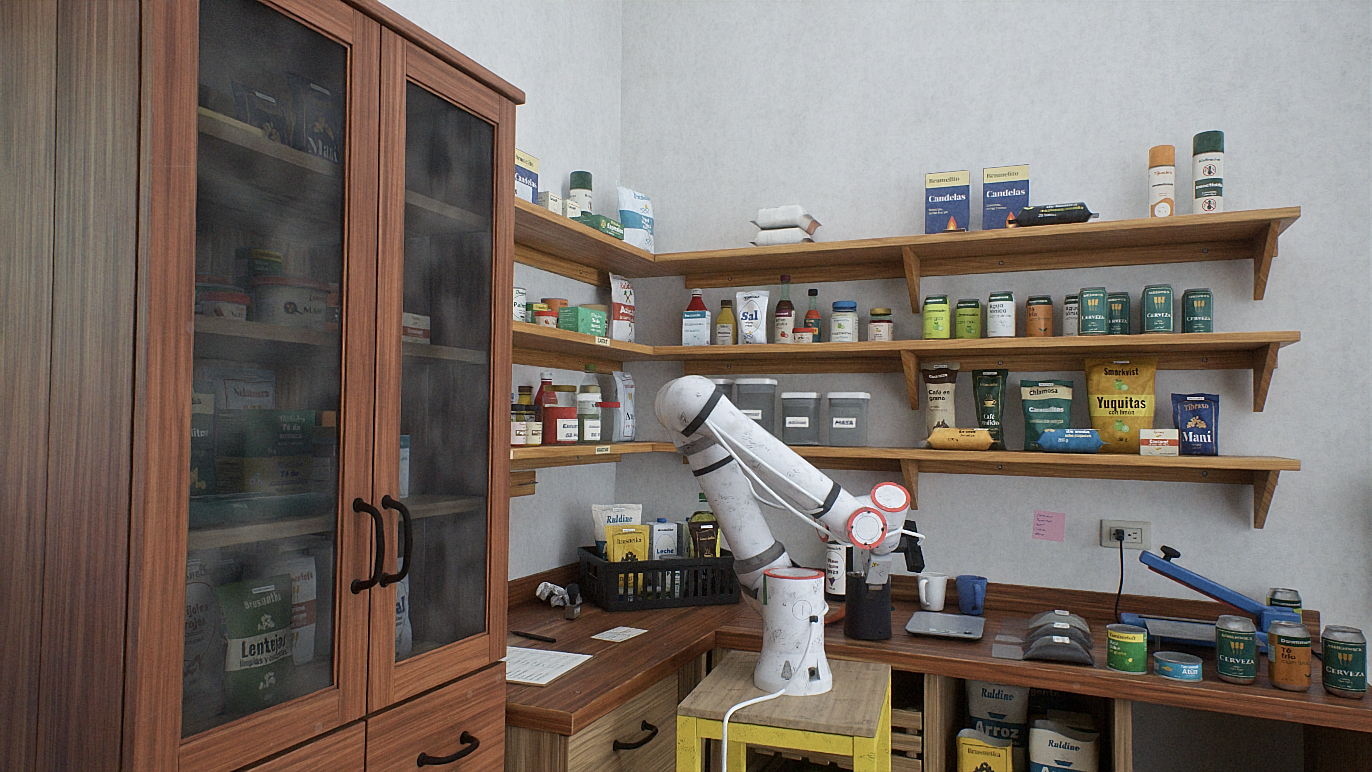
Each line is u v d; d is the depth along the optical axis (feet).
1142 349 7.128
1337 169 6.953
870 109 8.416
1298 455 7.000
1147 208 7.461
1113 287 7.546
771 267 8.600
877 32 8.409
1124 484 7.474
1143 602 7.348
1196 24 7.359
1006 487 7.843
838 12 8.566
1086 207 7.018
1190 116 7.356
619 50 9.468
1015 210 7.575
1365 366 6.848
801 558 8.571
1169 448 6.755
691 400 5.425
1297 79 7.073
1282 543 7.027
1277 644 5.592
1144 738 7.373
